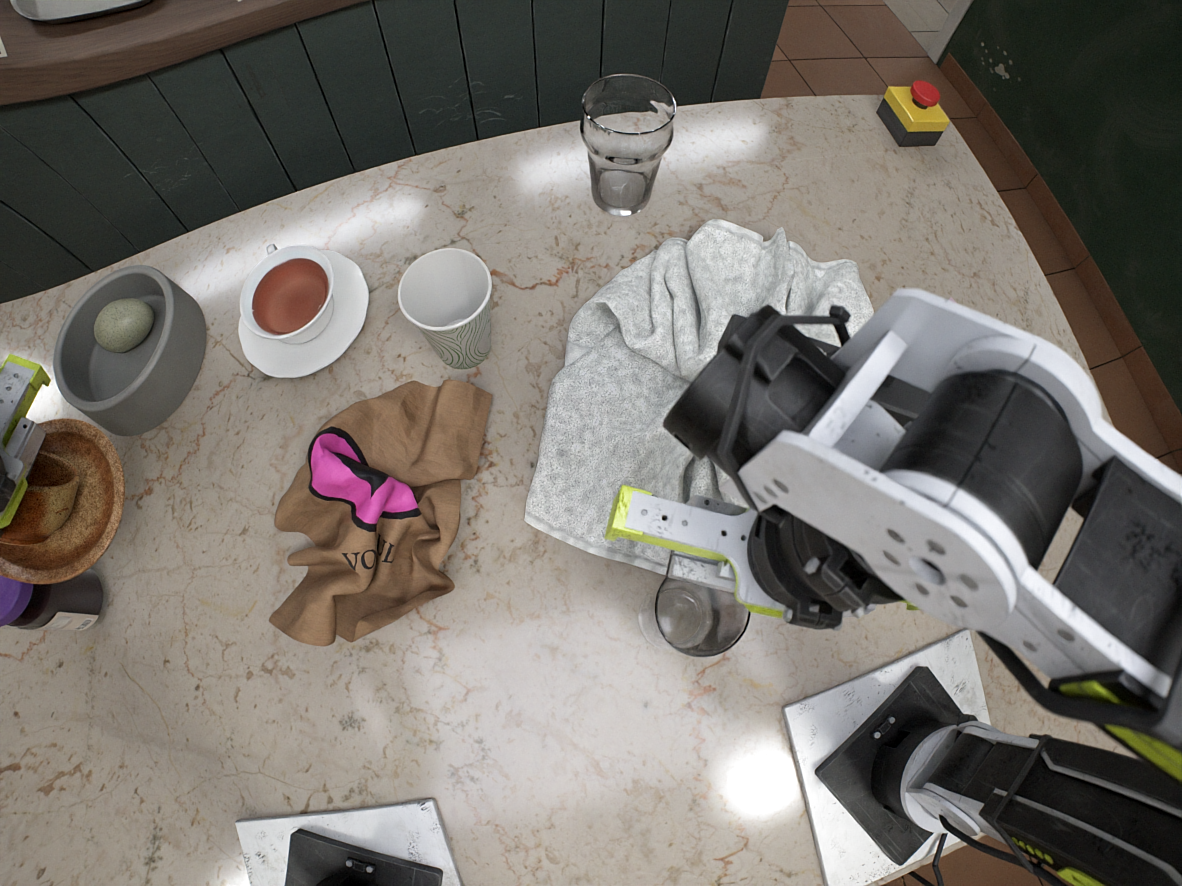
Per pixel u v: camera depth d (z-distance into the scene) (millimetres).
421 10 740
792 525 249
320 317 581
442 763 507
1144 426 1471
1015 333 154
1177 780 127
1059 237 1649
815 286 643
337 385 608
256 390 606
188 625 532
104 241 884
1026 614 136
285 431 593
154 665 518
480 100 948
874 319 199
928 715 497
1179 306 1334
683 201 679
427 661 534
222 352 618
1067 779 274
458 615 547
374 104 878
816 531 216
